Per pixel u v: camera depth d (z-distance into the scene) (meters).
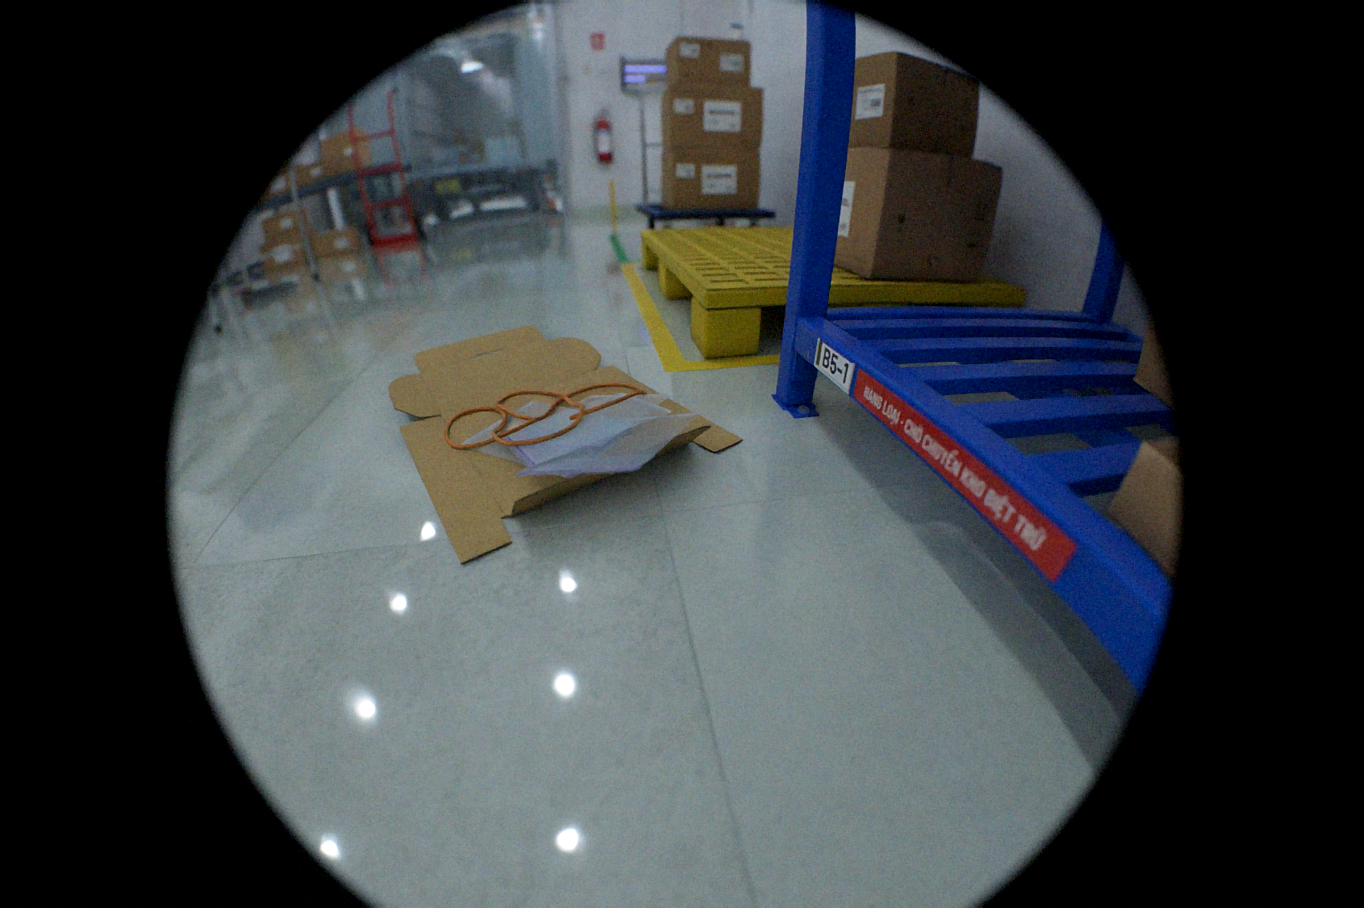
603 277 1.665
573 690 0.343
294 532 0.499
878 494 0.540
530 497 0.465
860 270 0.940
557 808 0.274
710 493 0.548
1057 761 0.275
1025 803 0.256
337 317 1.404
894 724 0.314
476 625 0.394
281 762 0.281
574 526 0.502
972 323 0.630
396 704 0.330
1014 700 0.320
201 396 0.916
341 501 0.548
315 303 1.664
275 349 1.159
